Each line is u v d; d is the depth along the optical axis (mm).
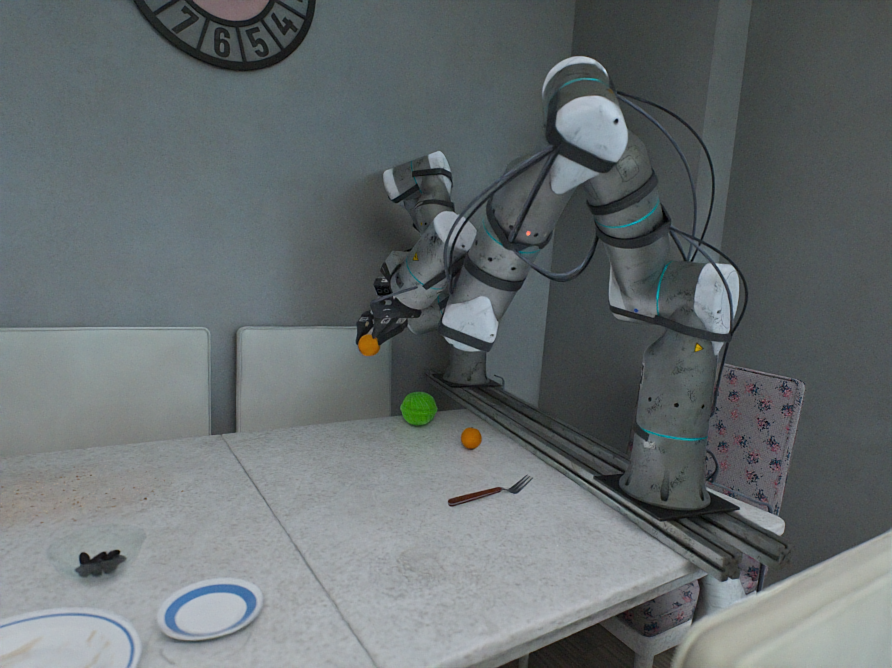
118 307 1494
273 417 1625
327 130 1740
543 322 2363
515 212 801
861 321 1560
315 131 1720
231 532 856
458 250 994
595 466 1151
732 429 1508
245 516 910
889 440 1506
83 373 1362
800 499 1695
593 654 1754
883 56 1514
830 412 1626
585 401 2184
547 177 755
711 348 944
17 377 1290
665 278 960
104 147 1428
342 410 1739
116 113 1432
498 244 844
